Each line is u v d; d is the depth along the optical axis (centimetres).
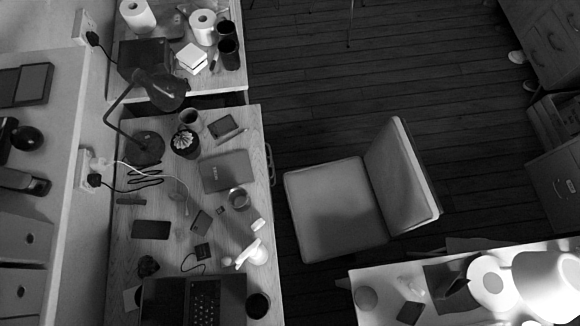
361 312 110.3
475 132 220.8
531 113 221.5
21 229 53.2
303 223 150.2
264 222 121.1
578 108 207.4
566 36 190.5
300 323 175.3
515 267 89.8
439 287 112.0
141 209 125.7
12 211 62.0
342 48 249.9
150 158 131.9
